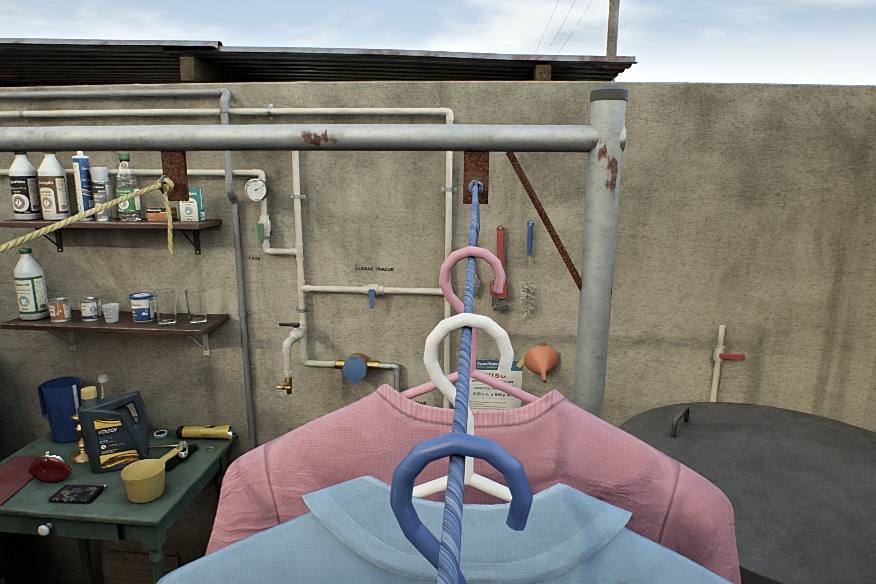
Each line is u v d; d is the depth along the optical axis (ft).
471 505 1.134
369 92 6.029
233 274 6.590
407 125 2.276
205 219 6.354
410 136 2.255
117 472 6.039
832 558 3.578
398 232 6.339
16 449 7.354
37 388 7.124
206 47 6.135
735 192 5.978
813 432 5.020
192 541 7.458
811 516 3.912
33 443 6.627
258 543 1.196
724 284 6.200
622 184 6.047
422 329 6.568
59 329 6.150
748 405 6.043
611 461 1.520
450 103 5.994
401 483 0.673
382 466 1.552
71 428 6.651
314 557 1.155
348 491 1.147
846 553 3.602
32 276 6.251
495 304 6.320
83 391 5.848
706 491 1.539
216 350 6.818
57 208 6.139
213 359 6.847
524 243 6.263
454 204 6.225
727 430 5.102
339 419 1.577
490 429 1.535
